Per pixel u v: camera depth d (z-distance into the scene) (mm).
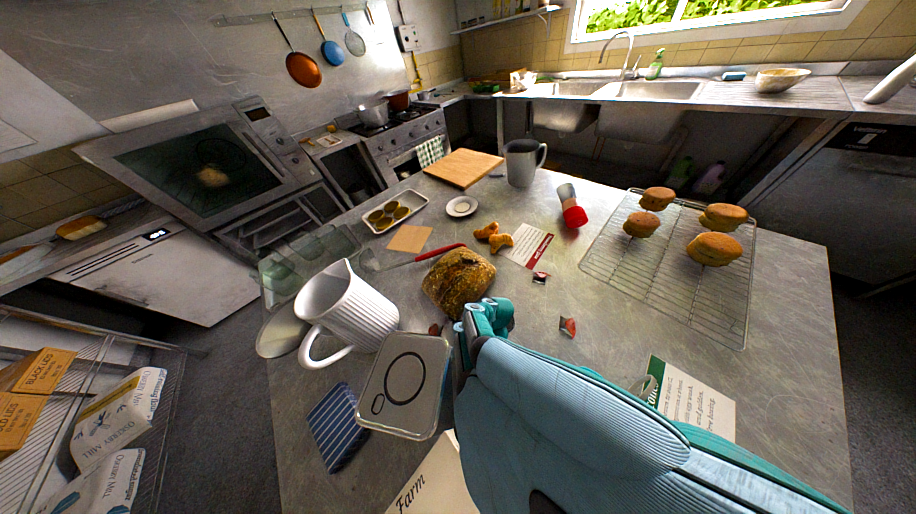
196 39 1262
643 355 338
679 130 1540
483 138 2985
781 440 251
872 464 686
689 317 352
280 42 1510
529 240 557
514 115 2544
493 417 69
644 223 459
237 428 1075
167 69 1238
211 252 1351
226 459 988
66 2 962
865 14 895
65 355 942
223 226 1320
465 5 2181
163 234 1169
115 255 1080
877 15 879
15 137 1009
